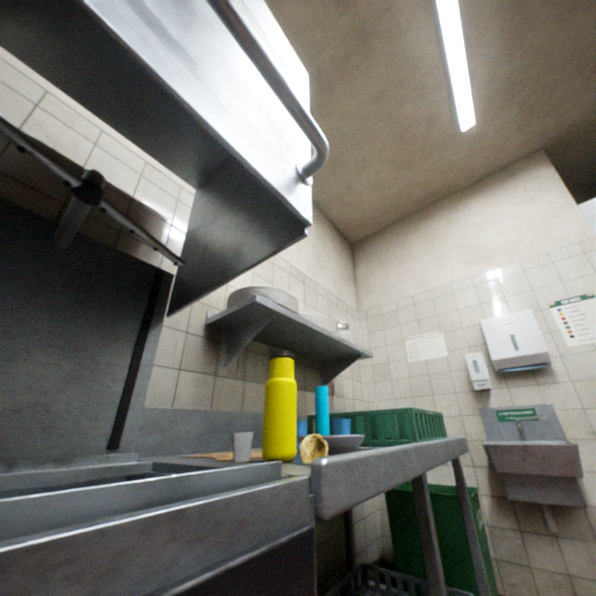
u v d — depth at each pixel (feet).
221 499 0.776
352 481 1.258
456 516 4.201
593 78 5.071
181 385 3.115
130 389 2.326
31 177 2.483
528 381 5.122
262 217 2.078
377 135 5.945
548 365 5.011
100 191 1.589
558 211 5.716
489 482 5.020
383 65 4.810
